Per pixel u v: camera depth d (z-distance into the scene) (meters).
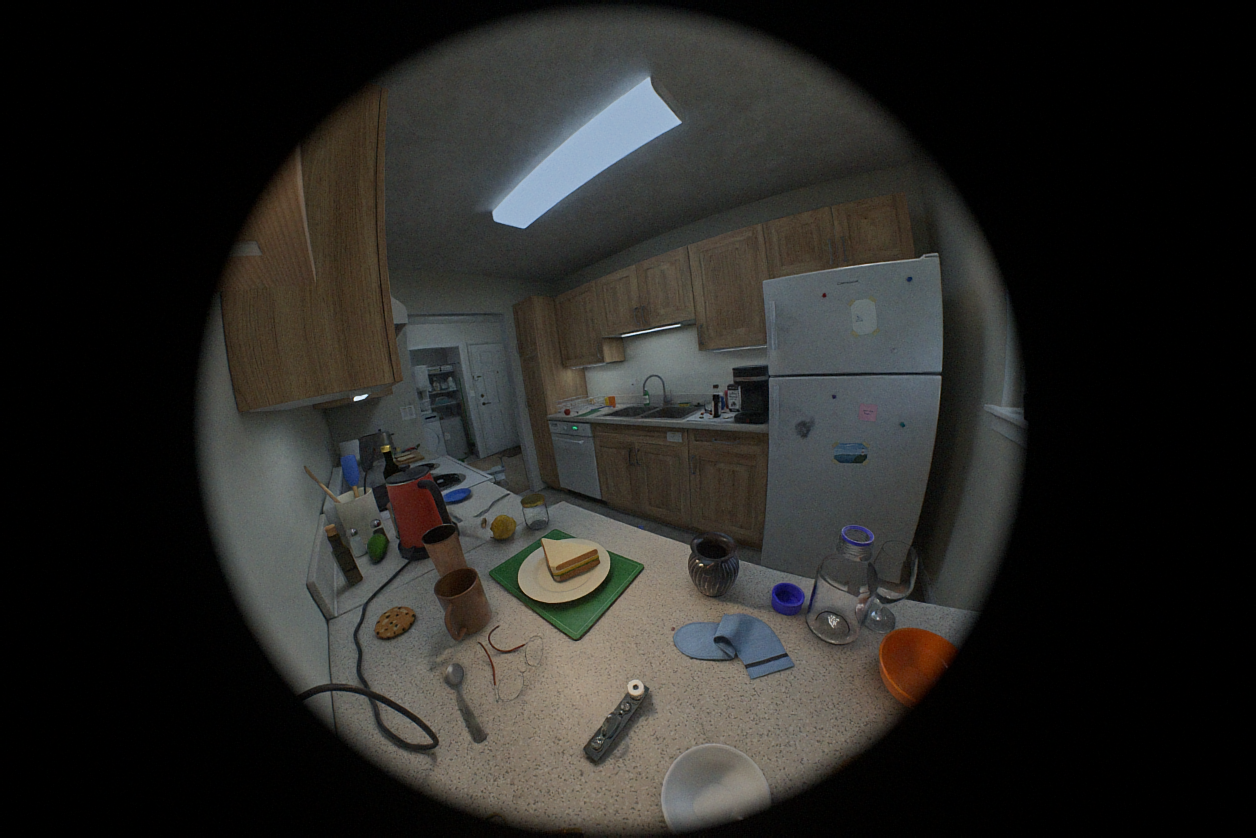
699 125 0.954
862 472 1.066
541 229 1.839
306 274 0.192
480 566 0.593
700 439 1.752
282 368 0.358
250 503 0.279
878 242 1.053
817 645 0.303
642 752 0.221
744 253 1.531
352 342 0.451
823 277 1.005
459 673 0.327
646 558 0.574
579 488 2.714
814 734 0.196
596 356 2.554
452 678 0.317
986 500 0.643
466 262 2.140
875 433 1.003
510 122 0.844
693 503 1.893
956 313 0.883
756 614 0.386
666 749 0.221
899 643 0.242
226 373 0.277
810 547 1.287
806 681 0.260
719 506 1.762
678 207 1.722
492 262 2.260
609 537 0.669
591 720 0.264
